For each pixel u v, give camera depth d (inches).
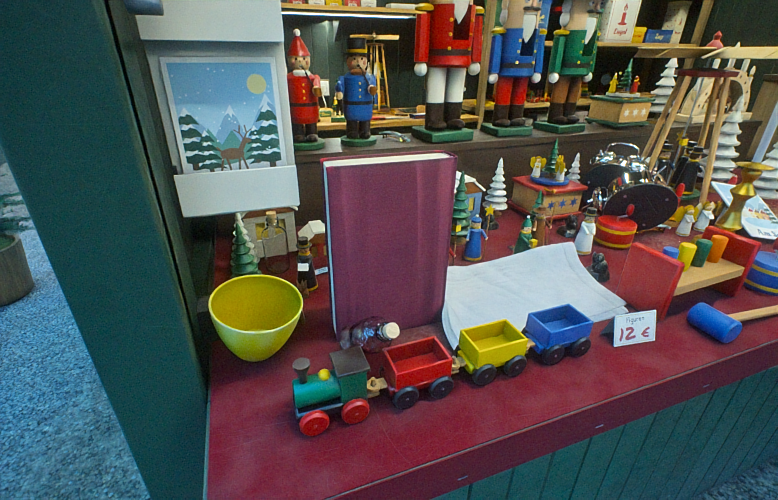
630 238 28.26
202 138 15.73
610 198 28.95
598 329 20.33
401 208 17.06
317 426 14.34
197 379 16.00
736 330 19.08
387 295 18.86
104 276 13.06
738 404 39.24
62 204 11.78
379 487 13.08
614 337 19.07
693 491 46.26
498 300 22.33
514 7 32.67
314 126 31.30
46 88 10.53
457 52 31.07
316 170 30.67
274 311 19.41
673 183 36.20
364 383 14.74
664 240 30.13
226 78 15.25
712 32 113.90
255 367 17.73
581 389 16.68
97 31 10.39
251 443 14.28
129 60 12.30
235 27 14.05
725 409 38.73
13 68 10.13
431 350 17.09
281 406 15.78
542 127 39.45
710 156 32.11
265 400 16.05
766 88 51.75
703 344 19.32
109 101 11.12
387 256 17.91
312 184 31.04
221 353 18.53
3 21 9.71
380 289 18.58
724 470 47.04
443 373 15.78
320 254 25.67
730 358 18.47
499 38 33.63
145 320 14.18
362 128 32.70
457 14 30.25
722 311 21.82
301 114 29.88
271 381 16.98
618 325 19.03
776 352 20.13
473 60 33.24
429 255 18.63
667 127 32.71
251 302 19.21
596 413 16.17
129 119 11.50
